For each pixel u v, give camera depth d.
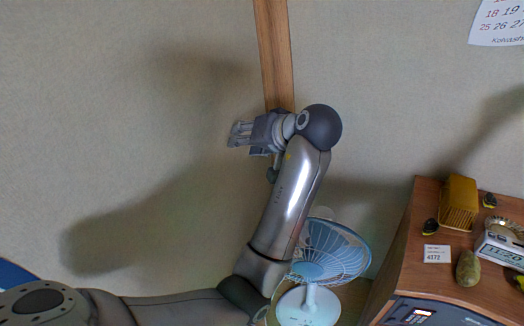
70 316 0.185
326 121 0.407
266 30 0.769
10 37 0.225
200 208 0.680
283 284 1.374
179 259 0.635
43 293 0.197
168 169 0.553
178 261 0.633
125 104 0.424
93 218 0.397
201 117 0.616
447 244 0.598
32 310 0.177
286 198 0.420
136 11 0.385
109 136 0.407
